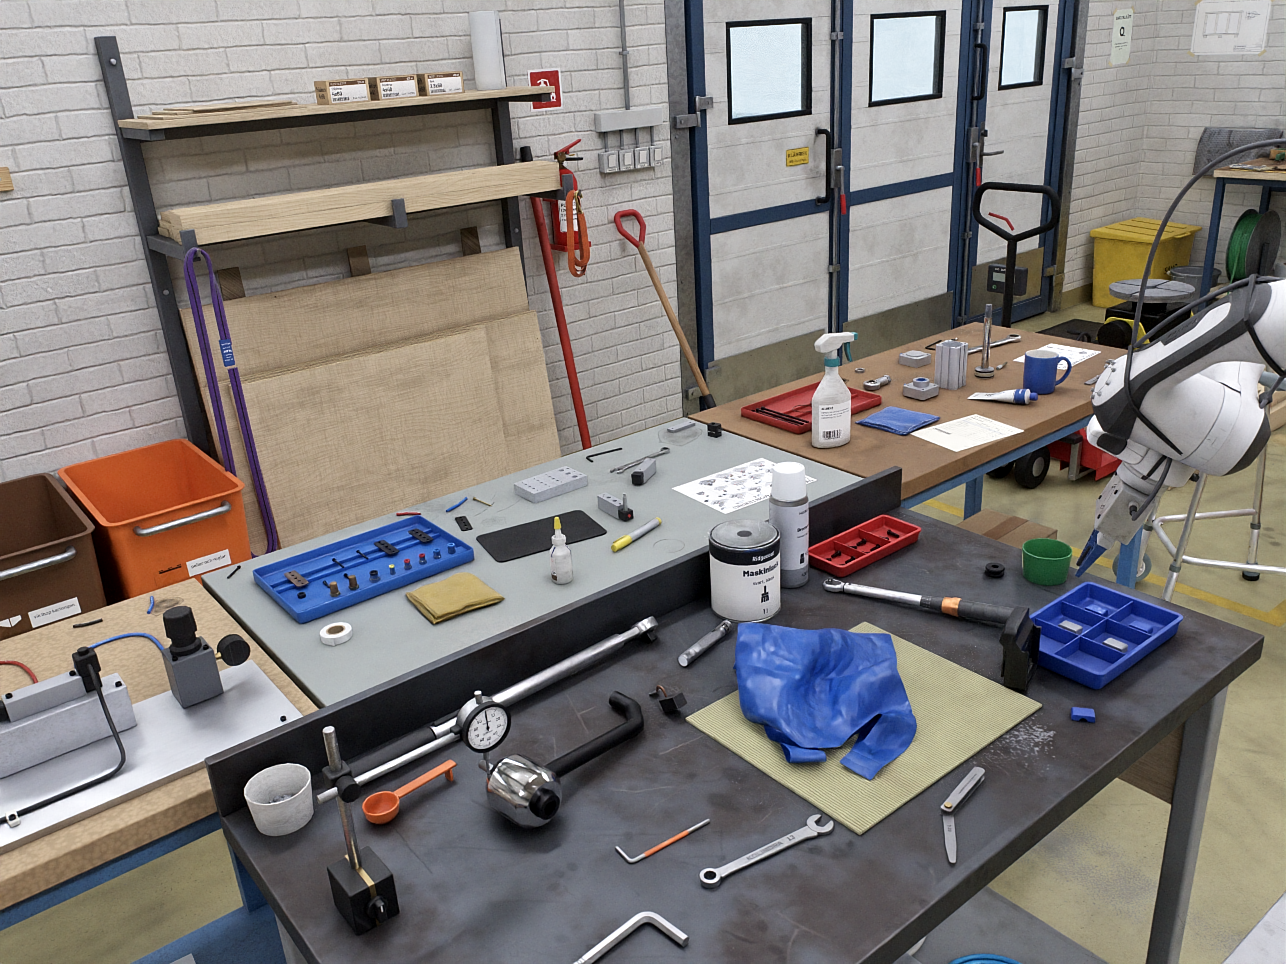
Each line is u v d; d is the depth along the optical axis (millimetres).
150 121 2954
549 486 2224
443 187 3482
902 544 1866
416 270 3833
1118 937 2180
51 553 2807
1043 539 1768
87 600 2903
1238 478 4245
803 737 1346
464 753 1400
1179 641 1550
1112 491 1335
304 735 1350
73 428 3350
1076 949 1912
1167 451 1182
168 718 1529
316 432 3558
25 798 1378
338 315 3679
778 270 5136
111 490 3423
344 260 3758
